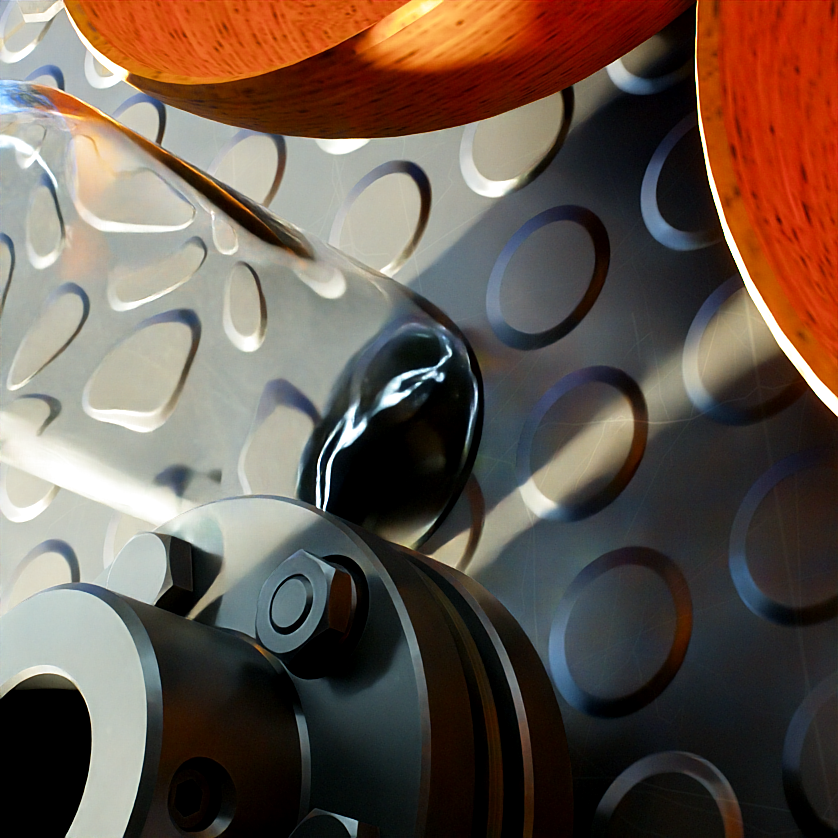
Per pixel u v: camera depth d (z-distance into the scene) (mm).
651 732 207
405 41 193
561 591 223
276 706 183
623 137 242
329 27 255
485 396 243
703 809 199
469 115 214
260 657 189
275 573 188
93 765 173
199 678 177
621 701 211
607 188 241
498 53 197
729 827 196
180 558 203
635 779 206
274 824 177
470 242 255
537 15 193
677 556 213
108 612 179
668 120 238
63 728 193
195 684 176
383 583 183
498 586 230
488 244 252
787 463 207
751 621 203
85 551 290
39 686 187
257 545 198
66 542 294
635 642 213
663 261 230
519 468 234
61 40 351
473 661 186
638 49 246
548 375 236
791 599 201
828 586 198
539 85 209
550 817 182
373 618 183
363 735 178
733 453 212
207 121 308
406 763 173
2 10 371
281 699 184
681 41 241
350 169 278
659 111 239
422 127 215
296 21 256
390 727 176
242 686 181
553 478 230
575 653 218
